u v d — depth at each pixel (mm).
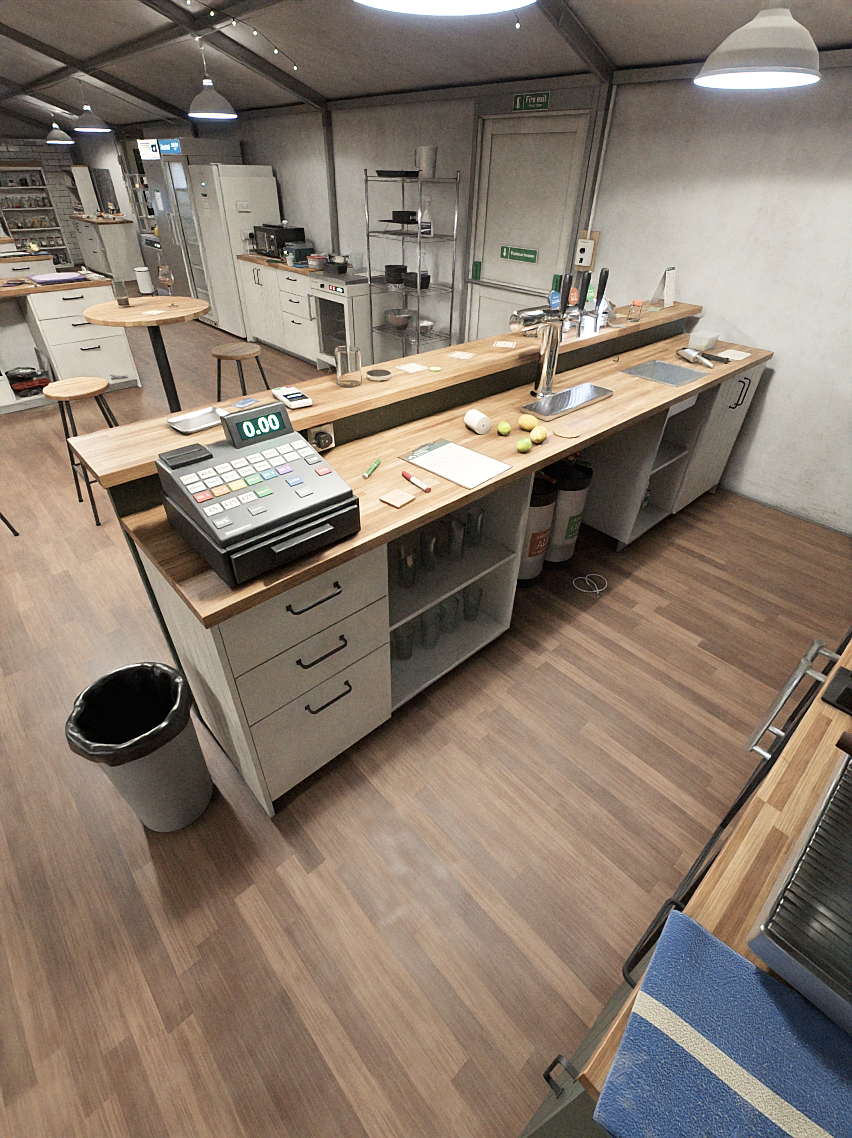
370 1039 1281
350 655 1595
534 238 3854
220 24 3917
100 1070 1225
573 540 2724
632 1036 591
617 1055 580
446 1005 1337
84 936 1441
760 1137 527
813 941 640
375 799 1775
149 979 1367
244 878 1569
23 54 5932
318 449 1764
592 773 1865
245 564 1195
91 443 1463
